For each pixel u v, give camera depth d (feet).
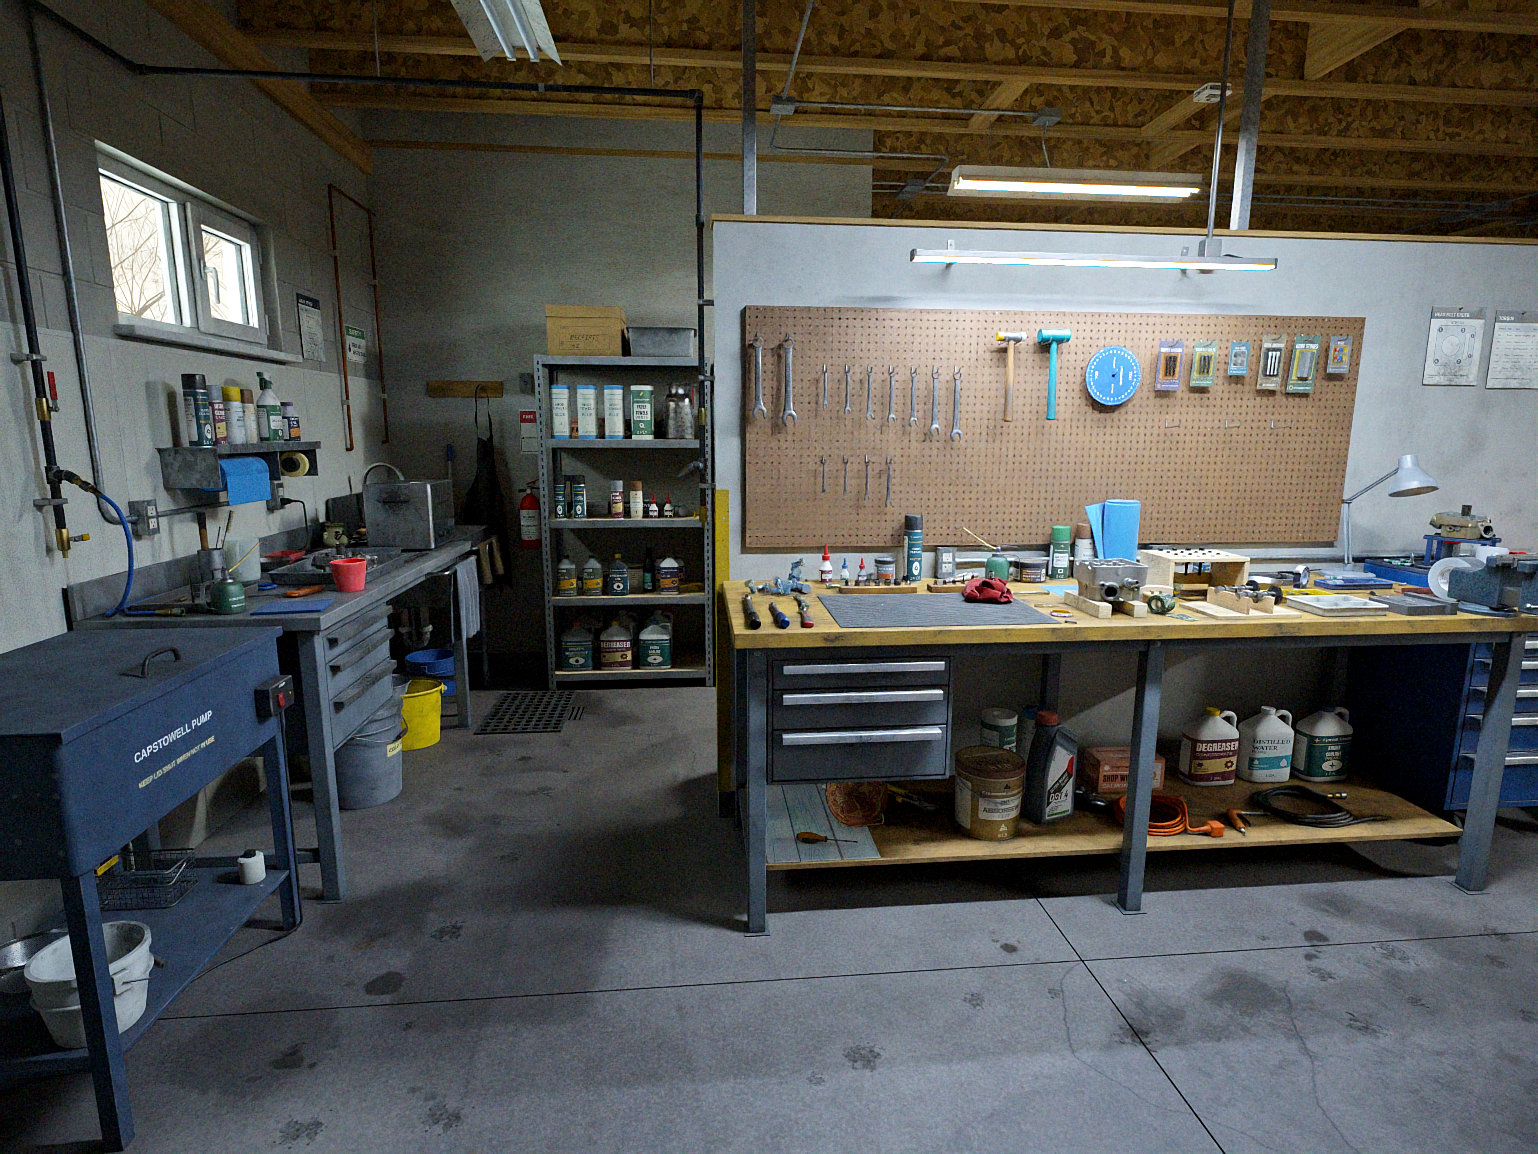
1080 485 9.489
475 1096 5.707
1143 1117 5.555
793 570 8.715
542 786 10.661
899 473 9.249
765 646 6.941
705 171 14.647
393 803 10.160
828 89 12.831
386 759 10.095
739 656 9.176
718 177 14.687
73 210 7.391
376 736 9.929
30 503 6.854
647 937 7.501
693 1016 6.494
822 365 8.949
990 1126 5.478
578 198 14.515
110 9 7.905
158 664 6.054
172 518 8.726
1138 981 6.929
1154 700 7.544
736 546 9.282
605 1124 5.481
